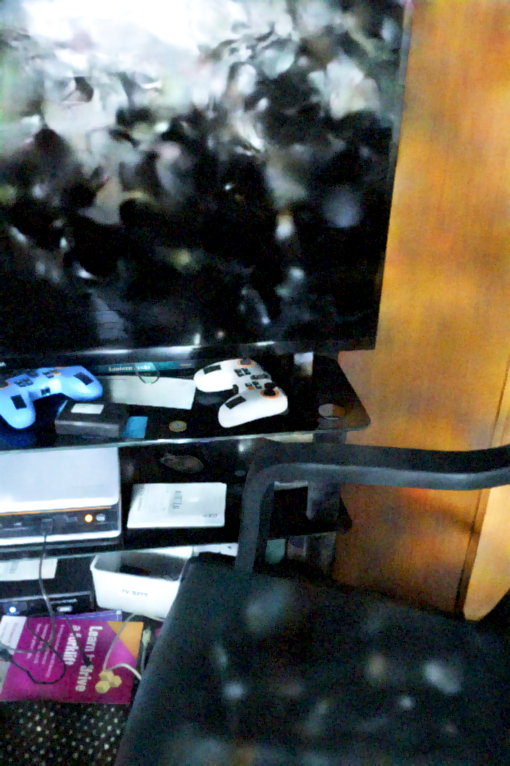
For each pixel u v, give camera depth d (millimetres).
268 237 1002
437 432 1068
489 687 787
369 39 905
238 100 912
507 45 818
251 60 892
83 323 1013
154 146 920
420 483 815
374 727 758
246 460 1338
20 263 959
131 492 1247
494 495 975
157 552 1429
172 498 1227
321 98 928
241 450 1365
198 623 853
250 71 898
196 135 923
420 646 849
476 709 777
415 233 1050
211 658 811
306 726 750
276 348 1082
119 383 1171
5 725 1202
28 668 1224
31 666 1228
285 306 1055
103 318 1015
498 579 1063
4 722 1207
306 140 950
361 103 940
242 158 946
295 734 738
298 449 859
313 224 1005
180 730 735
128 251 977
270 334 1071
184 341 1052
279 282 1036
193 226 977
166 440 1043
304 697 779
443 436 1054
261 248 1008
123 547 1128
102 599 1353
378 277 1058
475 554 1020
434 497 1099
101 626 1312
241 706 763
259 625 854
